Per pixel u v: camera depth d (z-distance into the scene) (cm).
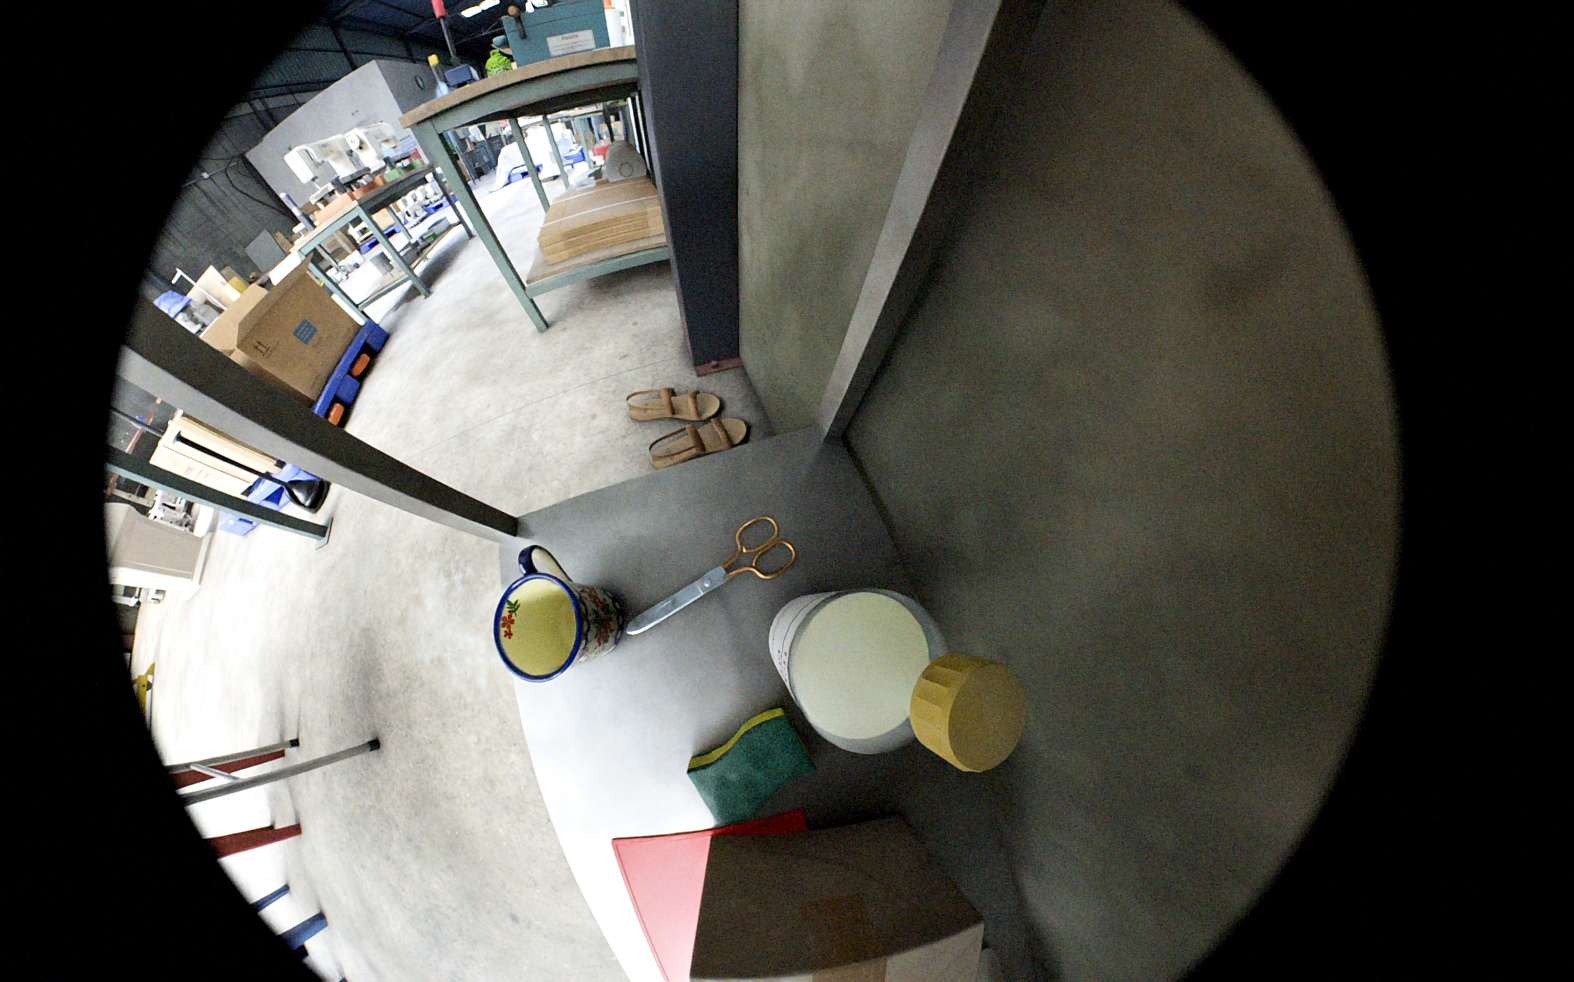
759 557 30.0
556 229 70.3
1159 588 8.0
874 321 19.3
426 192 228.0
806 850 16.2
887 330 20.4
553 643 22.6
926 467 25.5
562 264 77.4
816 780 21.2
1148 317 6.3
